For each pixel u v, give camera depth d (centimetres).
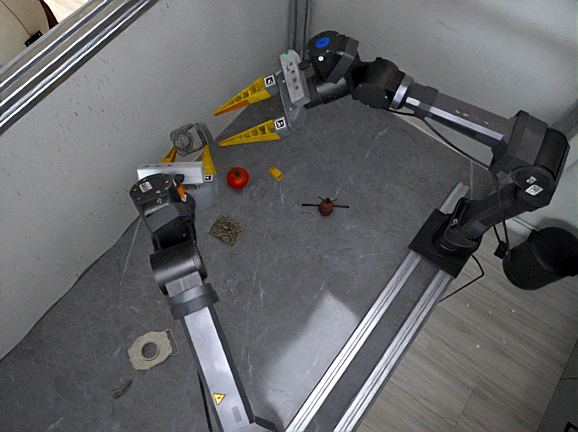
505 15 83.4
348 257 109.3
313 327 103.0
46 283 97.8
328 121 124.5
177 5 80.7
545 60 85.3
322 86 74.9
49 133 73.8
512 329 188.7
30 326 102.7
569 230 184.3
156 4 76.4
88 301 105.8
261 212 114.1
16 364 100.5
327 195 115.8
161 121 97.2
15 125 67.2
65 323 103.9
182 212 56.1
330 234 111.7
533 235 177.6
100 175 91.6
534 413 176.2
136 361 99.7
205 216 113.9
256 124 124.4
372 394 94.5
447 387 180.2
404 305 104.7
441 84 106.5
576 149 149.1
